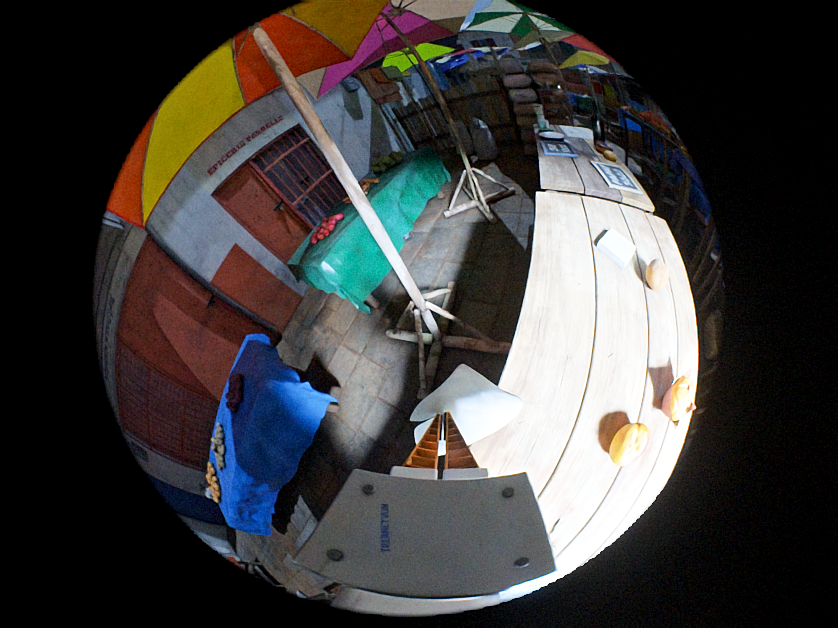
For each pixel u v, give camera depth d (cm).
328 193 245.0
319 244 131.6
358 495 6.1
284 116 138.0
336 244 115.8
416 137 310.3
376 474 7.8
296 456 88.4
